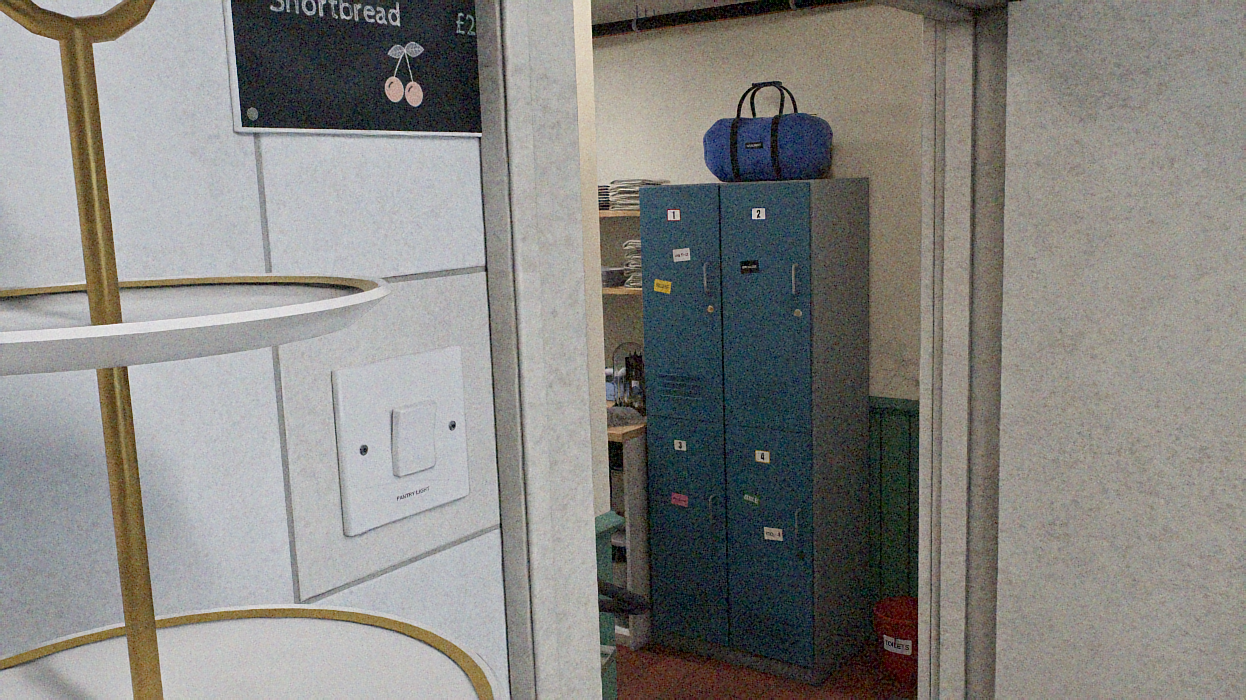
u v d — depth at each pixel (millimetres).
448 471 593
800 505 3871
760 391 3898
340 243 532
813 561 3886
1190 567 1267
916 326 4042
